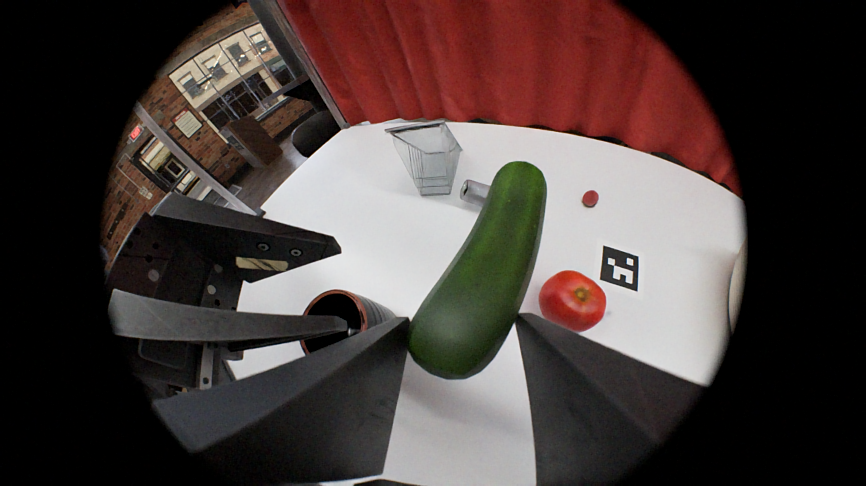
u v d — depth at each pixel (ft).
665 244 0.591
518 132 1.236
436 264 0.862
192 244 0.238
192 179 9.255
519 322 0.274
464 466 0.427
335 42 1.182
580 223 0.775
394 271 0.897
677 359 0.368
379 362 0.204
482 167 1.119
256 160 10.107
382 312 0.619
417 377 0.635
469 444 0.469
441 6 0.741
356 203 1.236
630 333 0.498
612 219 0.736
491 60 0.995
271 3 0.761
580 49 0.656
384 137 1.665
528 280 0.306
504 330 0.256
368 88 1.566
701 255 0.488
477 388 0.569
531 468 0.368
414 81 1.367
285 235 0.299
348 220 1.168
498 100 1.220
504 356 0.603
